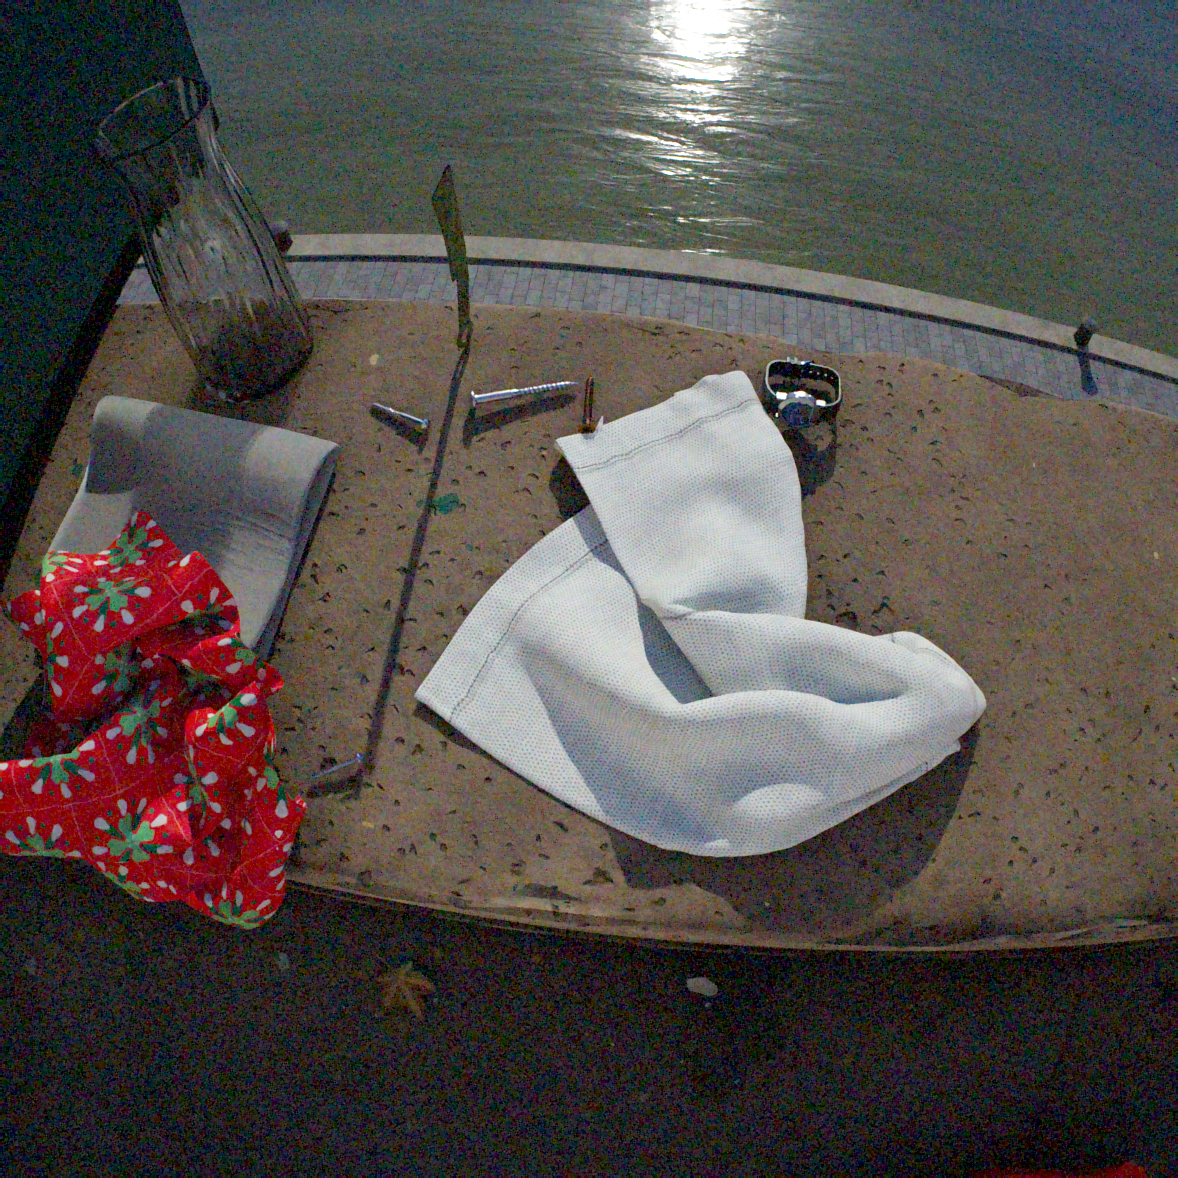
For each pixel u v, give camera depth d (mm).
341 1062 1113
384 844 397
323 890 1140
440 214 402
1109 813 397
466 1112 1089
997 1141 1040
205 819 383
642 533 453
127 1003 1125
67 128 409
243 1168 1028
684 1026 1144
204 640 397
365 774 410
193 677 416
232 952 1172
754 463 453
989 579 450
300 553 451
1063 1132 1033
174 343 516
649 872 396
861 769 376
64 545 440
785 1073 1111
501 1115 1088
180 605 387
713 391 483
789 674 400
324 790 406
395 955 1182
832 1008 1149
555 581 443
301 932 1190
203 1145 1038
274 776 348
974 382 502
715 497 454
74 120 413
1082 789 402
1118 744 411
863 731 375
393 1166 1048
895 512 465
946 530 461
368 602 444
